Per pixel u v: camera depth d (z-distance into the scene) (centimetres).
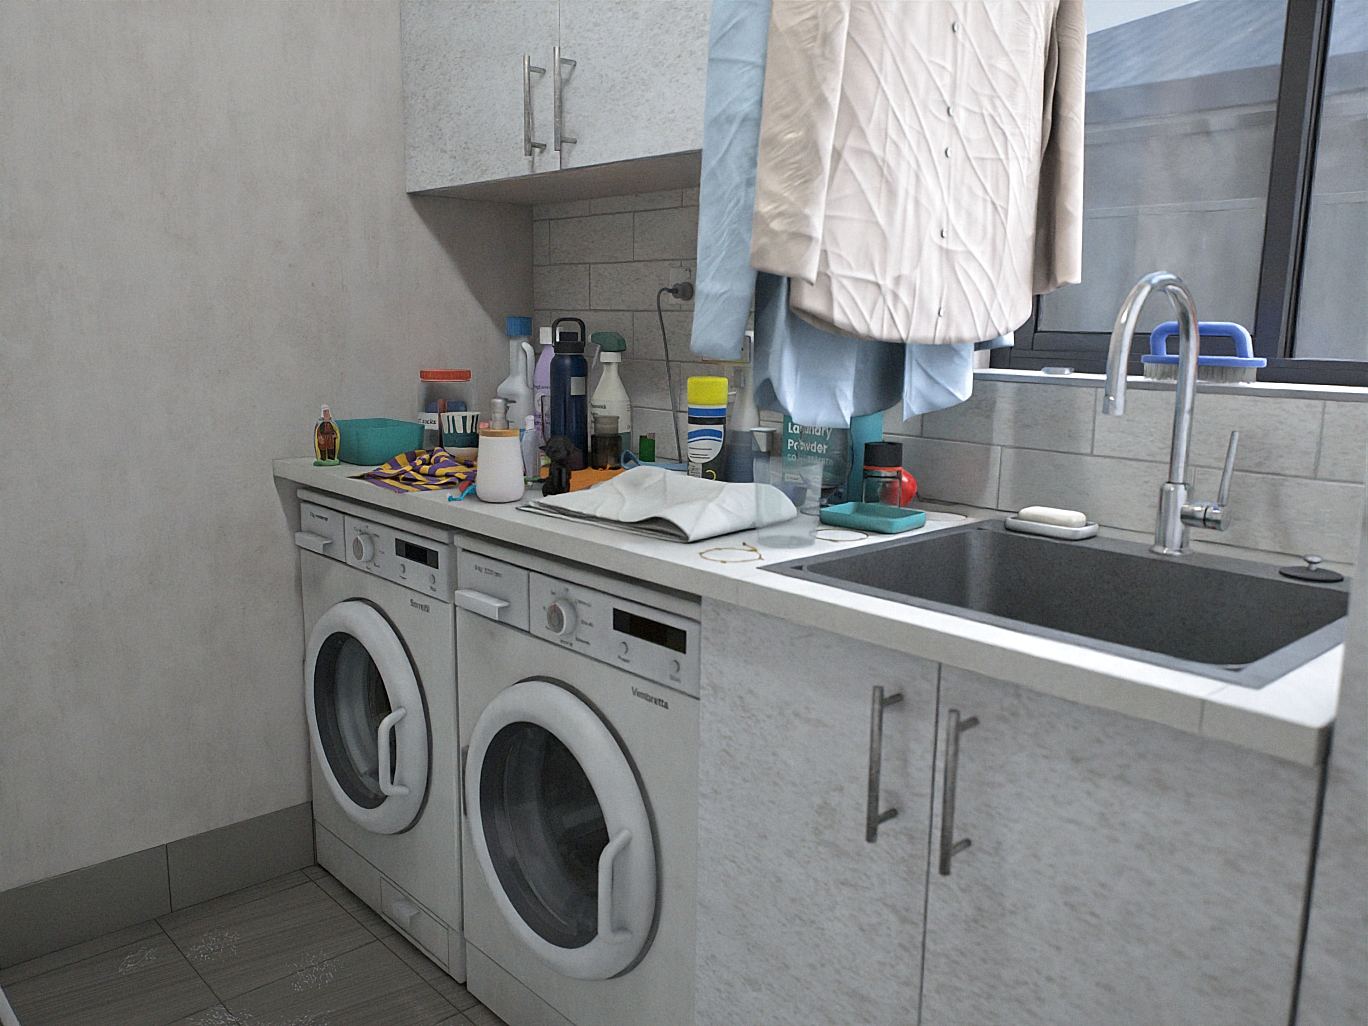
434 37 220.3
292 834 238.5
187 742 221.0
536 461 195.0
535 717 160.8
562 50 190.7
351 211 228.4
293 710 235.4
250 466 221.7
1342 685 82.8
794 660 124.7
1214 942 92.3
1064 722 100.4
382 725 189.9
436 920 202.7
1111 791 97.7
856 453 175.4
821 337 147.1
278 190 217.7
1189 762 92.2
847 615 115.4
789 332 135.1
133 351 204.0
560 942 164.7
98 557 204.9
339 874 232.8
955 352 165.1
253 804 232.3
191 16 202.6
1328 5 151.3
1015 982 107.5
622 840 146.7
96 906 212.8
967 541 156.8
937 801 112.0
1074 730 99.7
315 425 213.8
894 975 118.9
